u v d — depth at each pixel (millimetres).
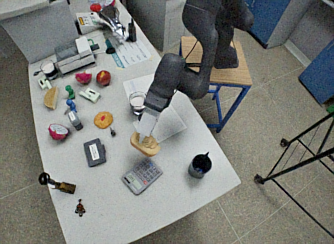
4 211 1305
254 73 2101
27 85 1876
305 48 2168
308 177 1574
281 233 1351
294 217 1410
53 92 940
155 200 766
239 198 1481
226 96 1925
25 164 1496
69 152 833
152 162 825
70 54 990
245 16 795
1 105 1748
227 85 1115
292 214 1421
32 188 1410
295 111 1902
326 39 1883
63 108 933
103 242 676
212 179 816
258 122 1811
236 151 1666
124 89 1001
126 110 946
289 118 1856
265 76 2095
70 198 743
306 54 2192
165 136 894
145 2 1764
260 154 1662
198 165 799
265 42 2188
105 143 864
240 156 1646
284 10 1752
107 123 895
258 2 1987
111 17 1086
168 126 917
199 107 1847
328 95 1792
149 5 1756
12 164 1484
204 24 565
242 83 1092
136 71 1059
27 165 1494
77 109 935
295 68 2213
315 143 1739
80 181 779
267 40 2147
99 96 964
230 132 1746
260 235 1345
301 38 2159
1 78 1910
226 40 975
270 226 1377
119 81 1023
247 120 1813
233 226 1379
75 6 1365
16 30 854
